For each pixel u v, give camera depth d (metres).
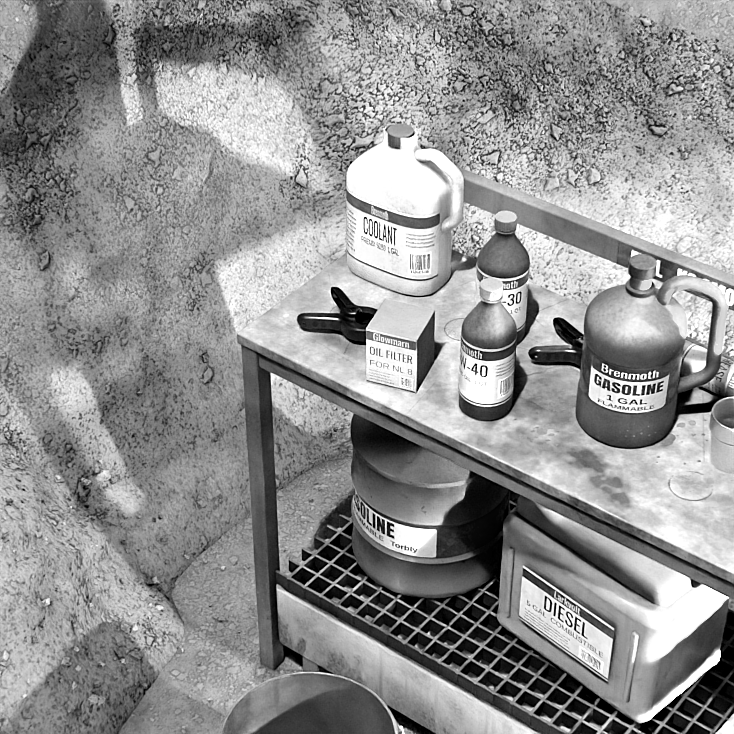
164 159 3.613
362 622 3.118
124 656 3.317
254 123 3.777
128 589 3.436
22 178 3.358
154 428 3.610
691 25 3.269
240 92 3.763
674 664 2.873
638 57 3.373
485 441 2.660
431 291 2.946
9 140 3.311
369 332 2.705
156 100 3.596
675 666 2.880
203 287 3.723
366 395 2.747
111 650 3.312
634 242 2.817
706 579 2.494
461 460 2.695
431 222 2.854
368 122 3.796
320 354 2.827
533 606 2.961
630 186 3.496
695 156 3.397
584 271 3.575
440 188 2.842
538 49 3.530
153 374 3.617
